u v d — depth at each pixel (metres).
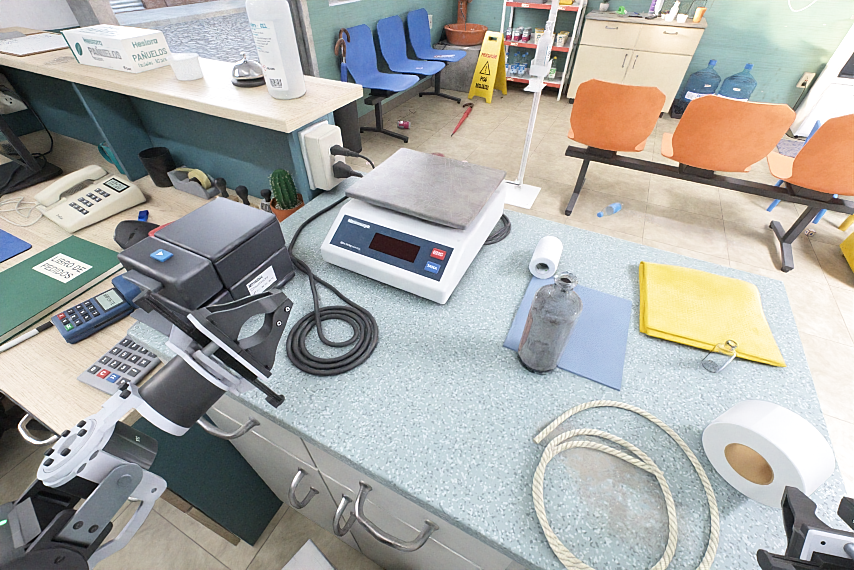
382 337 0.541
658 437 0.436
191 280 0.454
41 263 0.851
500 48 3.774
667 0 3.466
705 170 2.040
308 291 0.609
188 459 0.757
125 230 0.907
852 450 1.320
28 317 0.733
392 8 3.329
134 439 0.309
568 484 0.398
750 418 0.371
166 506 1.170
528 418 0.452
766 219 2.407
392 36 3.349
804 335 1.703
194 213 0.544
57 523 0.255
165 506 1.170
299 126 0.728
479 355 0.519
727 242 2.219
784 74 3.420
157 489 0.307
